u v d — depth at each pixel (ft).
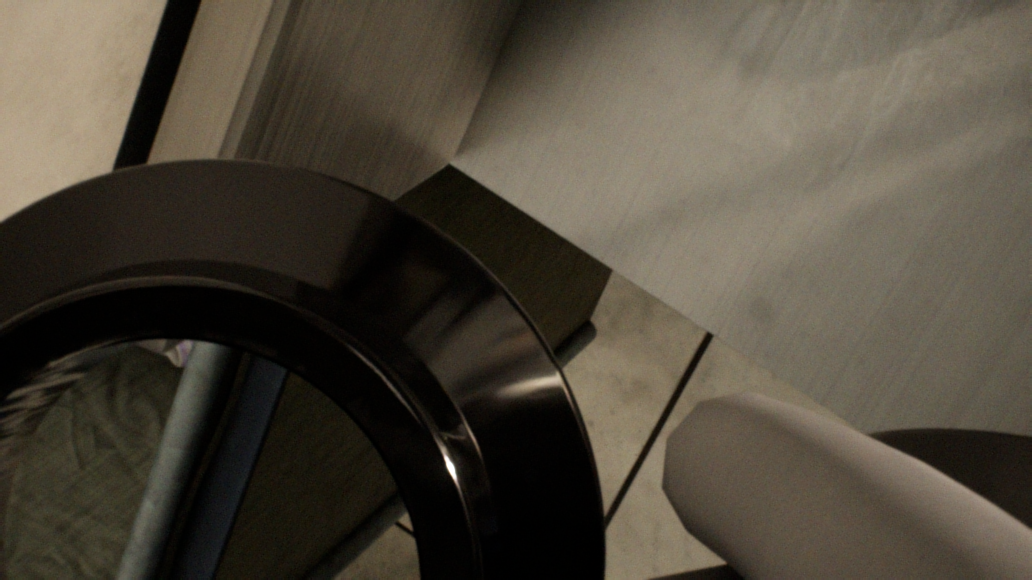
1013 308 1.225
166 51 1.048
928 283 1.244
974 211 1.213
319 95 1.075
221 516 2.872
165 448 2.749
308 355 0.324
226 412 2.769
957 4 1.171
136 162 1.094
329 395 0.325
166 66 1.059
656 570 5.131
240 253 0.355
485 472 0.345
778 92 1.242
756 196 1.274
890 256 1.248
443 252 0.366
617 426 5.021
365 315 0.345
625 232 1.326
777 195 1.267
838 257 1.264
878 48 1.202
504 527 0.355
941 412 1.272
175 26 1.041
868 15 1.198
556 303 4.191
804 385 1.309
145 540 2.832
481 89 1.319
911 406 1.280
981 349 1.244
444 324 0.359
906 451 0.305
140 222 0.360
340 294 0.354
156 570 2.889
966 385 1.258
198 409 2.705
